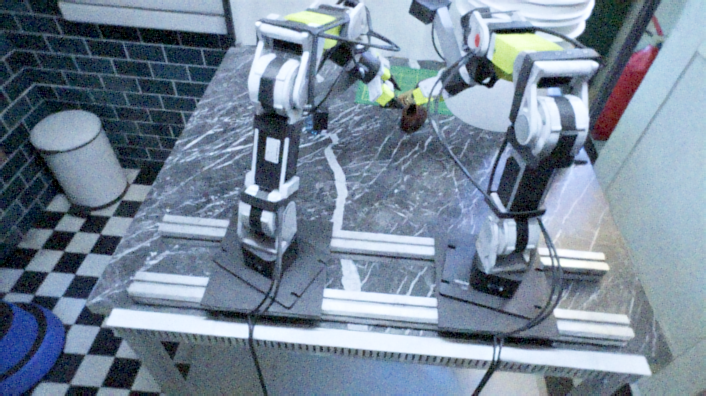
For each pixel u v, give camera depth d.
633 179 1.663
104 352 1.520
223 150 1.071
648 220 1.553
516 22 0.676
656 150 1.544
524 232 0.676
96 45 1.664
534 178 0.627
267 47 0.635
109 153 1.874
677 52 1.474
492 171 0.665
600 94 0.989
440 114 1.218
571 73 0.541
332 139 1.121
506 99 1.098
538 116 0.554
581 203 1.010
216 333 0.755
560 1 0.910
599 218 0.981
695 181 1.348
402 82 1.314
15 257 1.763
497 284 0.743
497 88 1.081
